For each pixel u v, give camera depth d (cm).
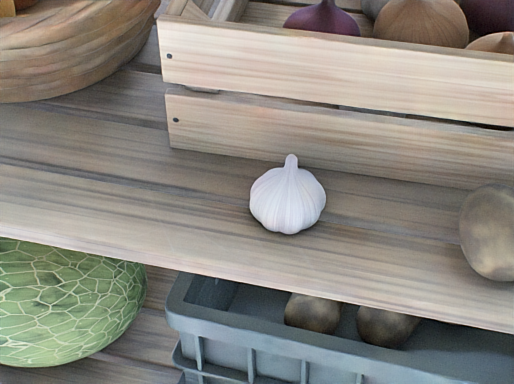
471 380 84.4
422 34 79.4
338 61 70.2
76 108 83.0
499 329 67.5
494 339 103.6
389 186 75.5
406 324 101.6
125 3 79.3
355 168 76.1
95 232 72.9
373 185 75.6
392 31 80.3
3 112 82.6
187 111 76.2
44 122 81.6
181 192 76.5
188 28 71.2
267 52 71.0
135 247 71.9
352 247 71.3
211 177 76.6
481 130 72.0
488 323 67.4
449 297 67.9
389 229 73.4
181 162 77.9
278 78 72.3
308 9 81.7
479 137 71.7
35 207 74.8
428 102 70.7
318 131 74.6
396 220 73.0
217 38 71.2
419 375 85.6
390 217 73.2
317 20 80.6
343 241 71.7
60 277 93.2
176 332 105.7
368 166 75.7
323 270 69.8
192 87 75.8
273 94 73.3
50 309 93.1
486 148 72.1
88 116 83.1
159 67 86.5
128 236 72.5
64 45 78.3
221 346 93.0
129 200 75.1
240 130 76.3
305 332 88.3
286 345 88.3
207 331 90.3
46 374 102.3
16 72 79.7
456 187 75.1
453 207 73.8
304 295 102.9
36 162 78.6
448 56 67.9
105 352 104.3
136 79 85.3
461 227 68.0
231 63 72.4
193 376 97.4
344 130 74.0
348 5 91.0
